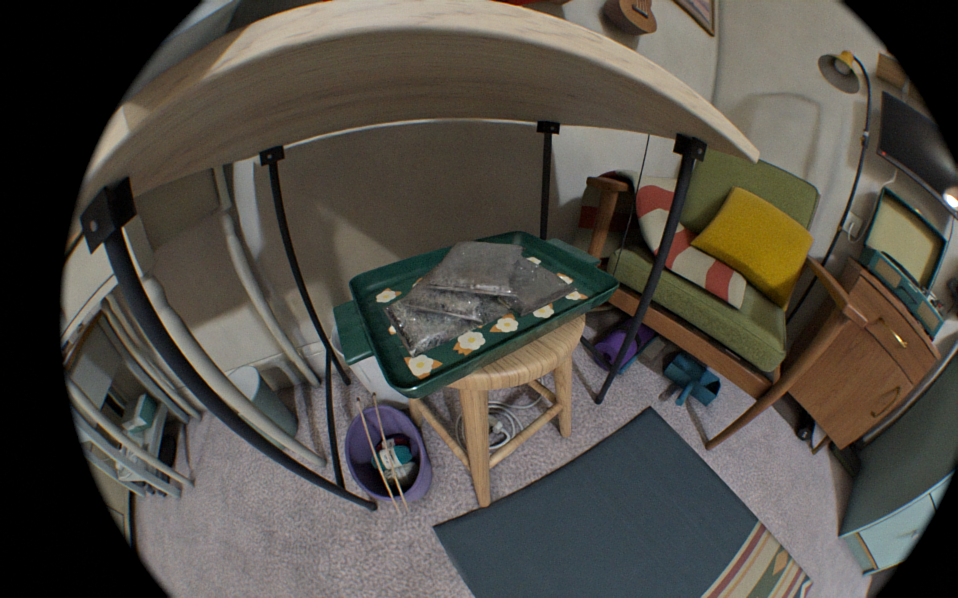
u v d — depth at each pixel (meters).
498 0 0.118
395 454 0.452
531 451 0.583
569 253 0.383
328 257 0.511
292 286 0.491
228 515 0.220
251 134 0.107
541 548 0.387
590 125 0.415
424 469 0.412
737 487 0.453
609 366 0.601
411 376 0.218
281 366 0.567
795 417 0.604
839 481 0.314
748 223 0.533
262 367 0.528
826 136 0.328
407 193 0.525
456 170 0.546
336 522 0.356
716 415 0.659
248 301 0.427
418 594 0.267
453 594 0.282
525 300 0.293
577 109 0.241
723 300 0.482
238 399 0.242
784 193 0.515
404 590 0.268
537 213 0.744
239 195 0.288
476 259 0.282
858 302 0.304
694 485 0.483
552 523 0.435
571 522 0.437
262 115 0.077
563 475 0.532
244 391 0.428
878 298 0.235
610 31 0.385
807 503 0.321
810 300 0.661
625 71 0.088
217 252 0.312
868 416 0.250
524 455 0.574
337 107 0.142
